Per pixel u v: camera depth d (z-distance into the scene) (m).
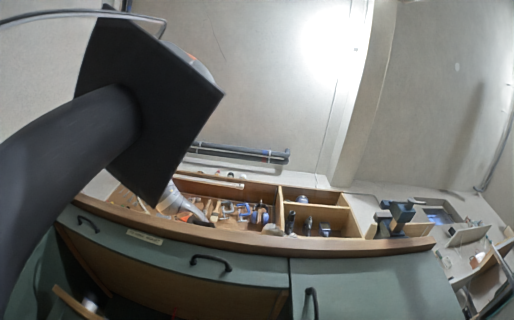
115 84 0.269
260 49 1.560
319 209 1.341
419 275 0.463
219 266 0.459
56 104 0.857
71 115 0.160
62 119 0.145
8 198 0.054
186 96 0.299
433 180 2.216
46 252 0.314
